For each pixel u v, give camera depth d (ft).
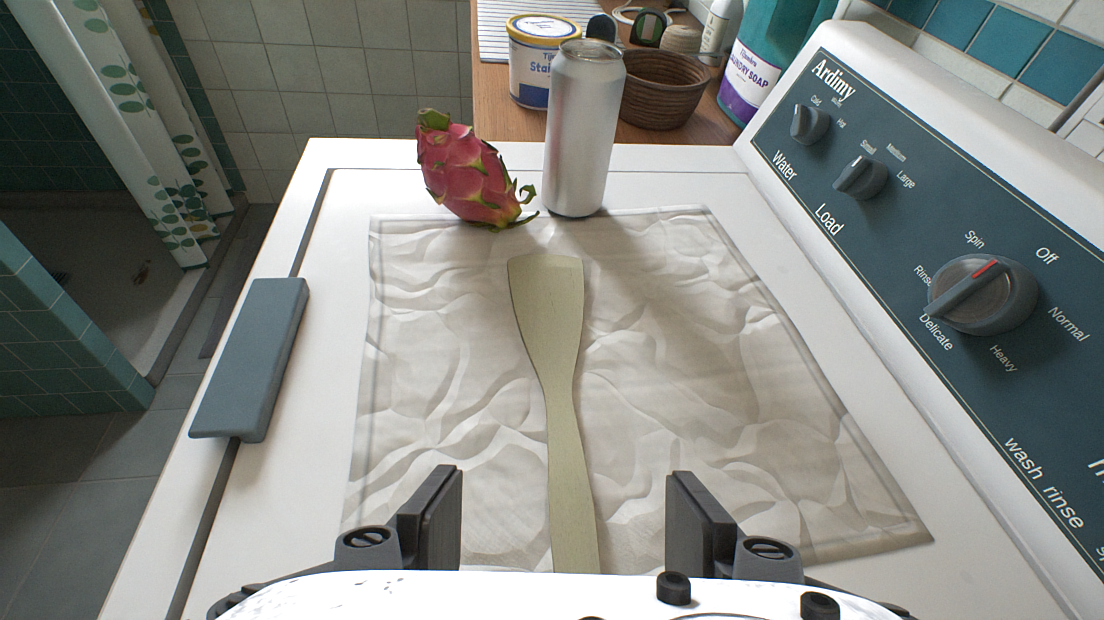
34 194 5.792
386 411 1.090
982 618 0.905
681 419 1.144
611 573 0.901
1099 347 0.985
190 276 5.104
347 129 5.783
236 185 6.121
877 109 1.541
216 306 5.115
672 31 2.886
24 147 5.470
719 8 2.996
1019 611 0.919
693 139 2.465
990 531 1.023
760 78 2.384
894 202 1.434
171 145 4.703
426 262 1.439
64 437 4.021
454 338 1.252
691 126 2.565
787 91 1.916
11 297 3.185
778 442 1.123
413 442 1.045
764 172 1.953
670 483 0.450
